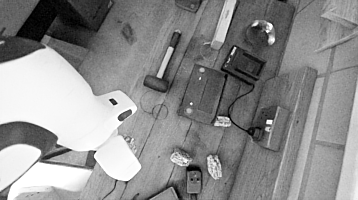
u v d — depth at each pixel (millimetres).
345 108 328
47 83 129
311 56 490
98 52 1506
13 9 803
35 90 123
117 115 234
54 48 1142
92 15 1391
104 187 514
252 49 656
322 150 338
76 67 1438
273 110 436
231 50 609
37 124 137
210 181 545
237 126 552
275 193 366
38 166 670
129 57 1523
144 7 1632
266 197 381
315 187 321
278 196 365
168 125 567
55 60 138
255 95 616
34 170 666
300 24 624
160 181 532
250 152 525
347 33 376
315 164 340
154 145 551
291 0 795
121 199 512
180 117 576
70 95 151
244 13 678
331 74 393
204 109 426
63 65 146
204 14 660
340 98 346
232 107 604
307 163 360
